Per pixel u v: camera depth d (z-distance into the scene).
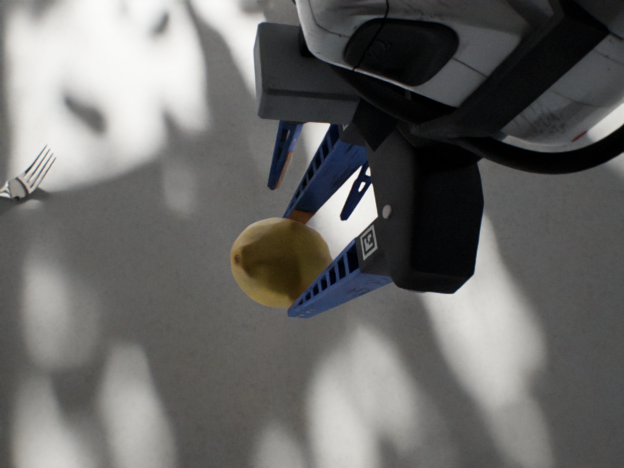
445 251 0.239
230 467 0.452
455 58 0.182
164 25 0.702
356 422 0.471
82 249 0.546
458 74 0.186
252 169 0.596
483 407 0.479
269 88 0.210
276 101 0.214
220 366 0.492
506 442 0.465
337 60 0.181
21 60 0.668
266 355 0.498
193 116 0.631
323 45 0.175
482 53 0.178
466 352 0.502
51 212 0.566
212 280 0.533
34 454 0.455
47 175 0.588
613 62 0.175
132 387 0.482
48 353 0.496
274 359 0.496
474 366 0.496
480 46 0.177
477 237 0.246
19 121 0.623
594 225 0.570
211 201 0.576
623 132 0.185
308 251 0.348
